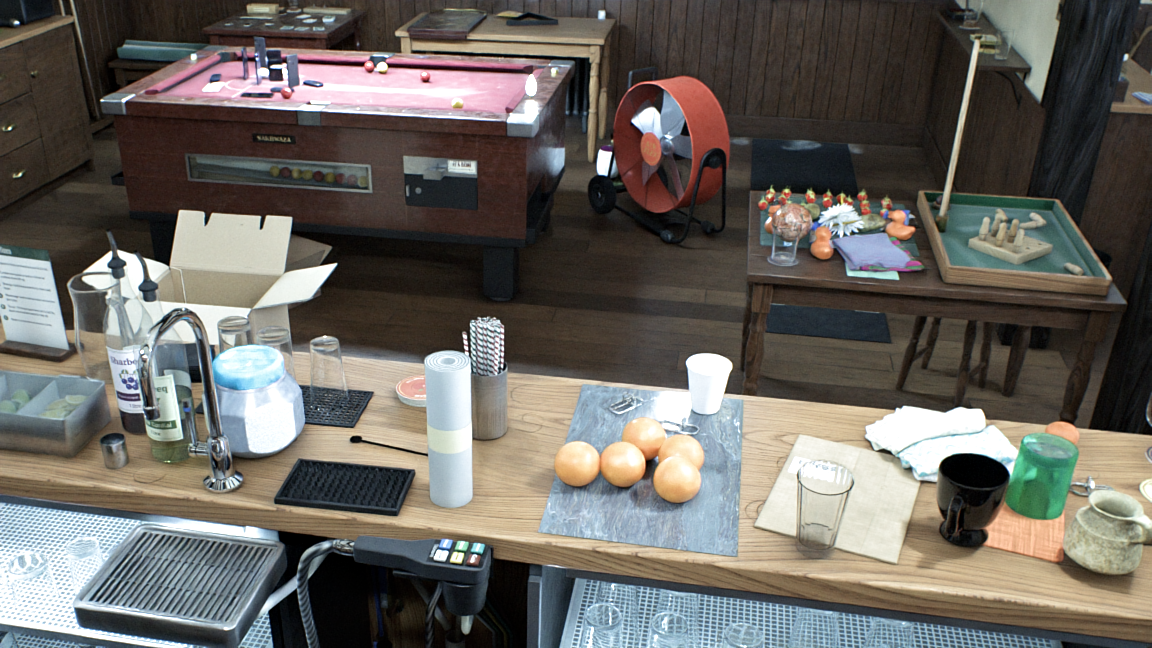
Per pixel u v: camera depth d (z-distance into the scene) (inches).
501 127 177.26
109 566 66.70
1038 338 178.44
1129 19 153.28
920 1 259.28
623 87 284.32
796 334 183.76
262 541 68.52
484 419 74.02
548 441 74.74
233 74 211.93
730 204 239.47
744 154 270.79
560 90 199.09
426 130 180.18
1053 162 164.64
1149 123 176.60
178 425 71.36
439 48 259.97
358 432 75.89
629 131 222.77
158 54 281.47
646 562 64.10
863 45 267.10
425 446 74.27
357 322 188.86
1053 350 178.62
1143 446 73.81
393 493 69.25
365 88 201.79
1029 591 60.81
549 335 184.13
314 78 208.69
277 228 159.72
